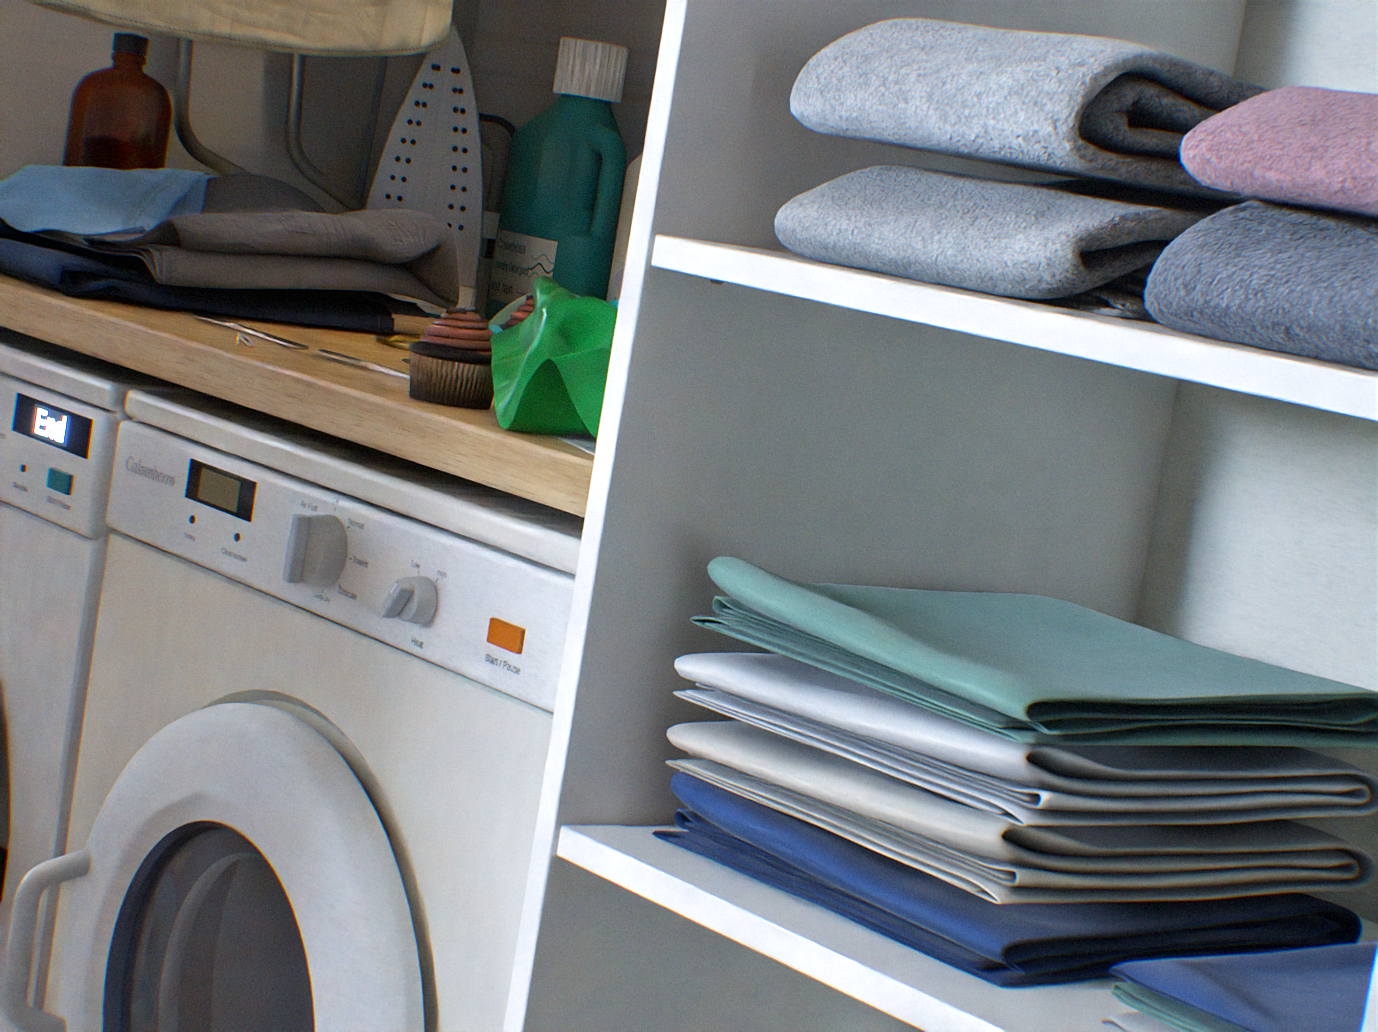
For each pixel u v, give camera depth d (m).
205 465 2.186
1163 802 1.611
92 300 2.411
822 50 1.698
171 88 2.985
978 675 1.565
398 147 2.827
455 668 1.931
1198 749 1.734
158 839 2.149
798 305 1.795
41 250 2.422
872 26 1.708
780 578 1.737
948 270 1.592
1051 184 1.809
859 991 1.555
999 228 1.580
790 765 1.677
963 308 1.524
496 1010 1.886
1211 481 1.975
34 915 2.206
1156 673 1.718
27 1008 2.217
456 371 2.009
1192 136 1.462
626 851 1.720
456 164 2.827
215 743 2.092
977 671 1.571
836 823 1.649
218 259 2.414
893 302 1.564
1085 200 1.600
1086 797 1.576
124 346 2.273
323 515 2.042
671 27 1.714
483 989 1.898
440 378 2.012
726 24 1.725
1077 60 1.548
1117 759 1.681
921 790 1.649
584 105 2.877
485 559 1.911
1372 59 1.892
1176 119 1.583
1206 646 1.971
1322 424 1.907
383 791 2.010
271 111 3.057
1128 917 1.655
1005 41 1.628
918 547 1.890
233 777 2.067
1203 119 1.590
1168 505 2.003
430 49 2.601
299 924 1.998
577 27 3.046
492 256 3.021
